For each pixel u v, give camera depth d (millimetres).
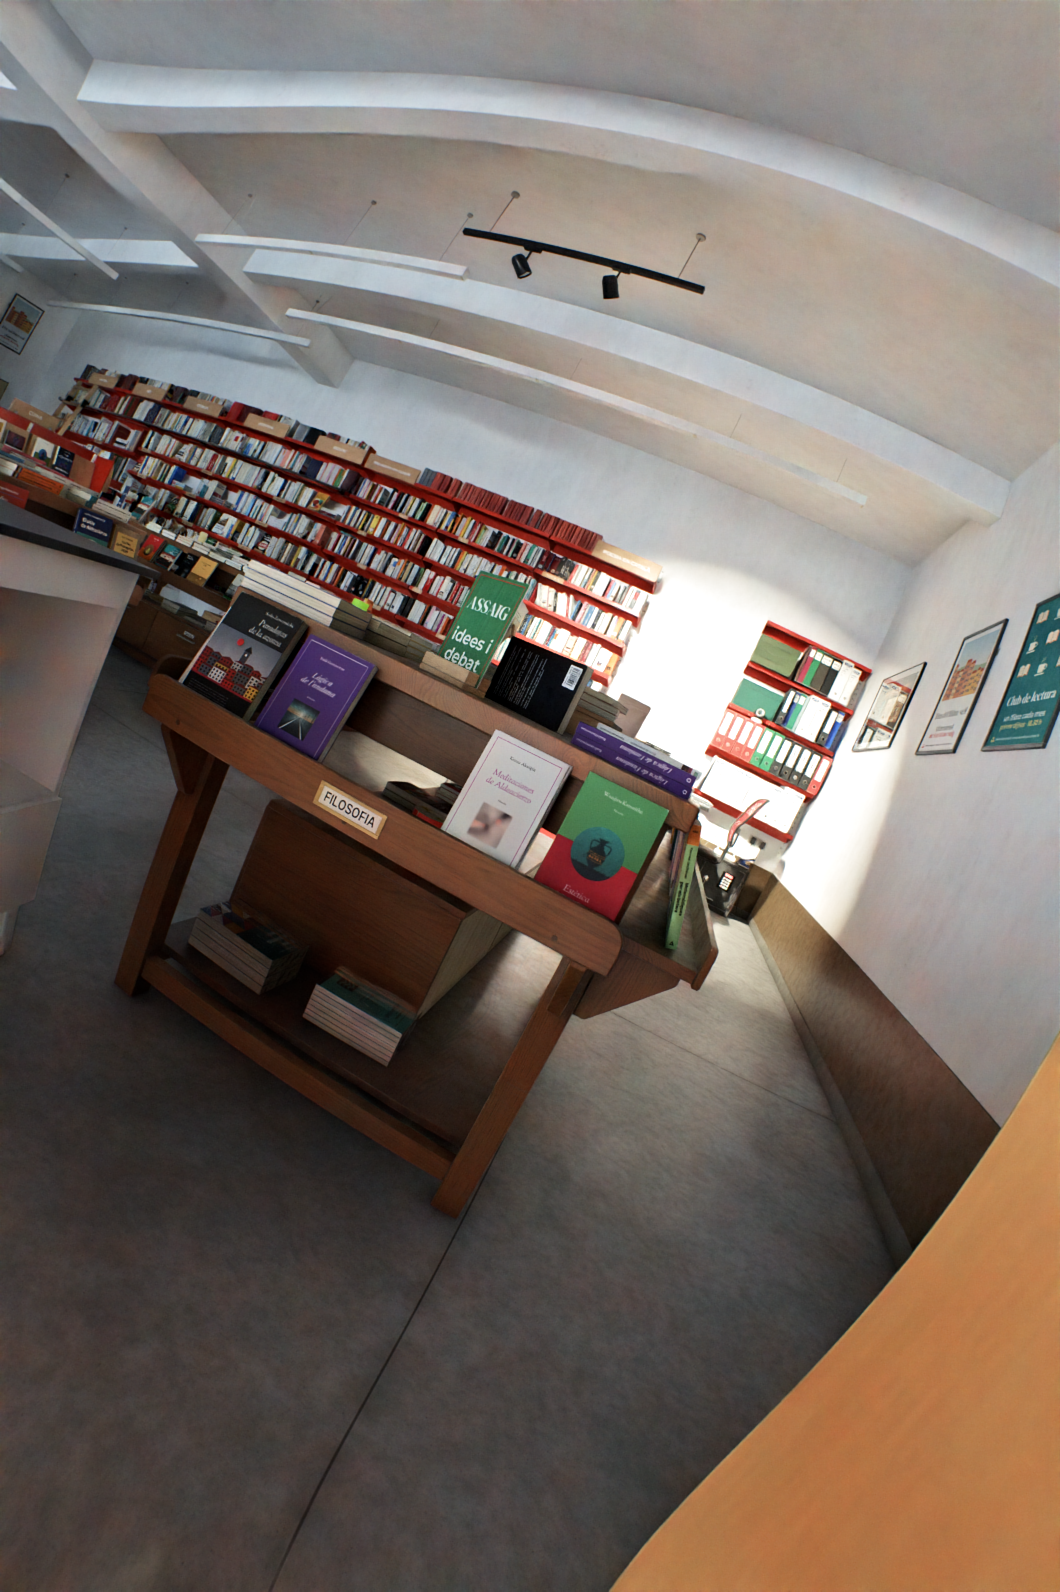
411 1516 543
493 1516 573
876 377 3287
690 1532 373
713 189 2455
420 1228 1040
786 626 5641
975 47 1358
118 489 7082
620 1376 862
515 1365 822
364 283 4310
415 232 3751
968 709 2920
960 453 3514
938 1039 1914
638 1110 1786
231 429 6487
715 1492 375
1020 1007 1573
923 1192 1517
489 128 2253
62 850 1609
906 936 2541
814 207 2034
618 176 2615
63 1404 500
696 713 5785
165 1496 474
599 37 1785
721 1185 1563
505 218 3301
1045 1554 235
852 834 3946
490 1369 799
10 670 1087
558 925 906
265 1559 465
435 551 6050
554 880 978
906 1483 285
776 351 3539
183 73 2521
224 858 2113
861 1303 1228
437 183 3133
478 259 3857
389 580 6340
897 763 3699
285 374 6661
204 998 1219
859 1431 322
